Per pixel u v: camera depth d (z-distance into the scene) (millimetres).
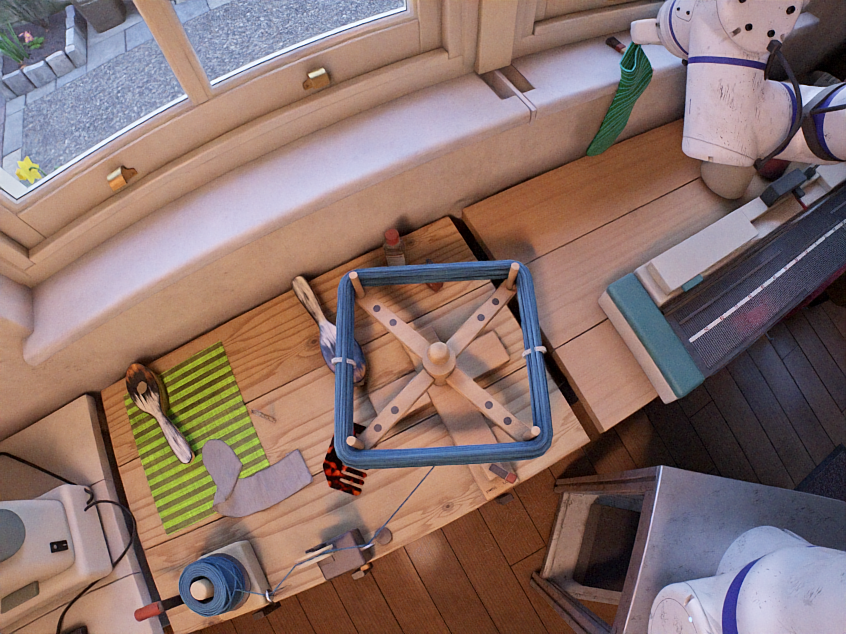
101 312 574
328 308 812
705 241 720
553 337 774
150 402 715
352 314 664
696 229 850
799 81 1055
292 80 597
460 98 694
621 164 919
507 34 659
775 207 802
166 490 688
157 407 711
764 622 280
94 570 560
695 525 599
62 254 585
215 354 783
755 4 355
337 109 661
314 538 659
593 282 812
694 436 1366
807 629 251
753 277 739
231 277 744
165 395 748
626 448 1369
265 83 578
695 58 430
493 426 720
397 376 759
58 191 518
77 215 571
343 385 609
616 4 727
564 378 1220
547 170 957
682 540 592
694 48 428
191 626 596
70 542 549
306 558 485
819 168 822
